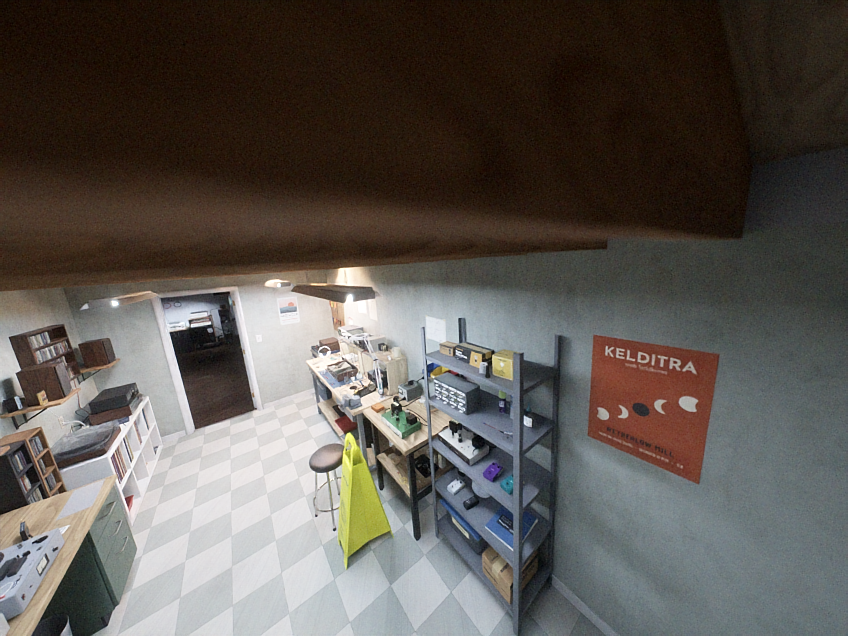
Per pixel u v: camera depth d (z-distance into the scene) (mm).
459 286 2008
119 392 2904
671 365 1078
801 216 777
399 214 63
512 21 77
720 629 1089
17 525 1576
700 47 226
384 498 2515
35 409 1988
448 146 68
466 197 74
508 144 82
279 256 394
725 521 1024
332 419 3557
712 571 1080
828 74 386
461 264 1951
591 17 105
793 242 796
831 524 823
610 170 134
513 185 86
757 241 851
